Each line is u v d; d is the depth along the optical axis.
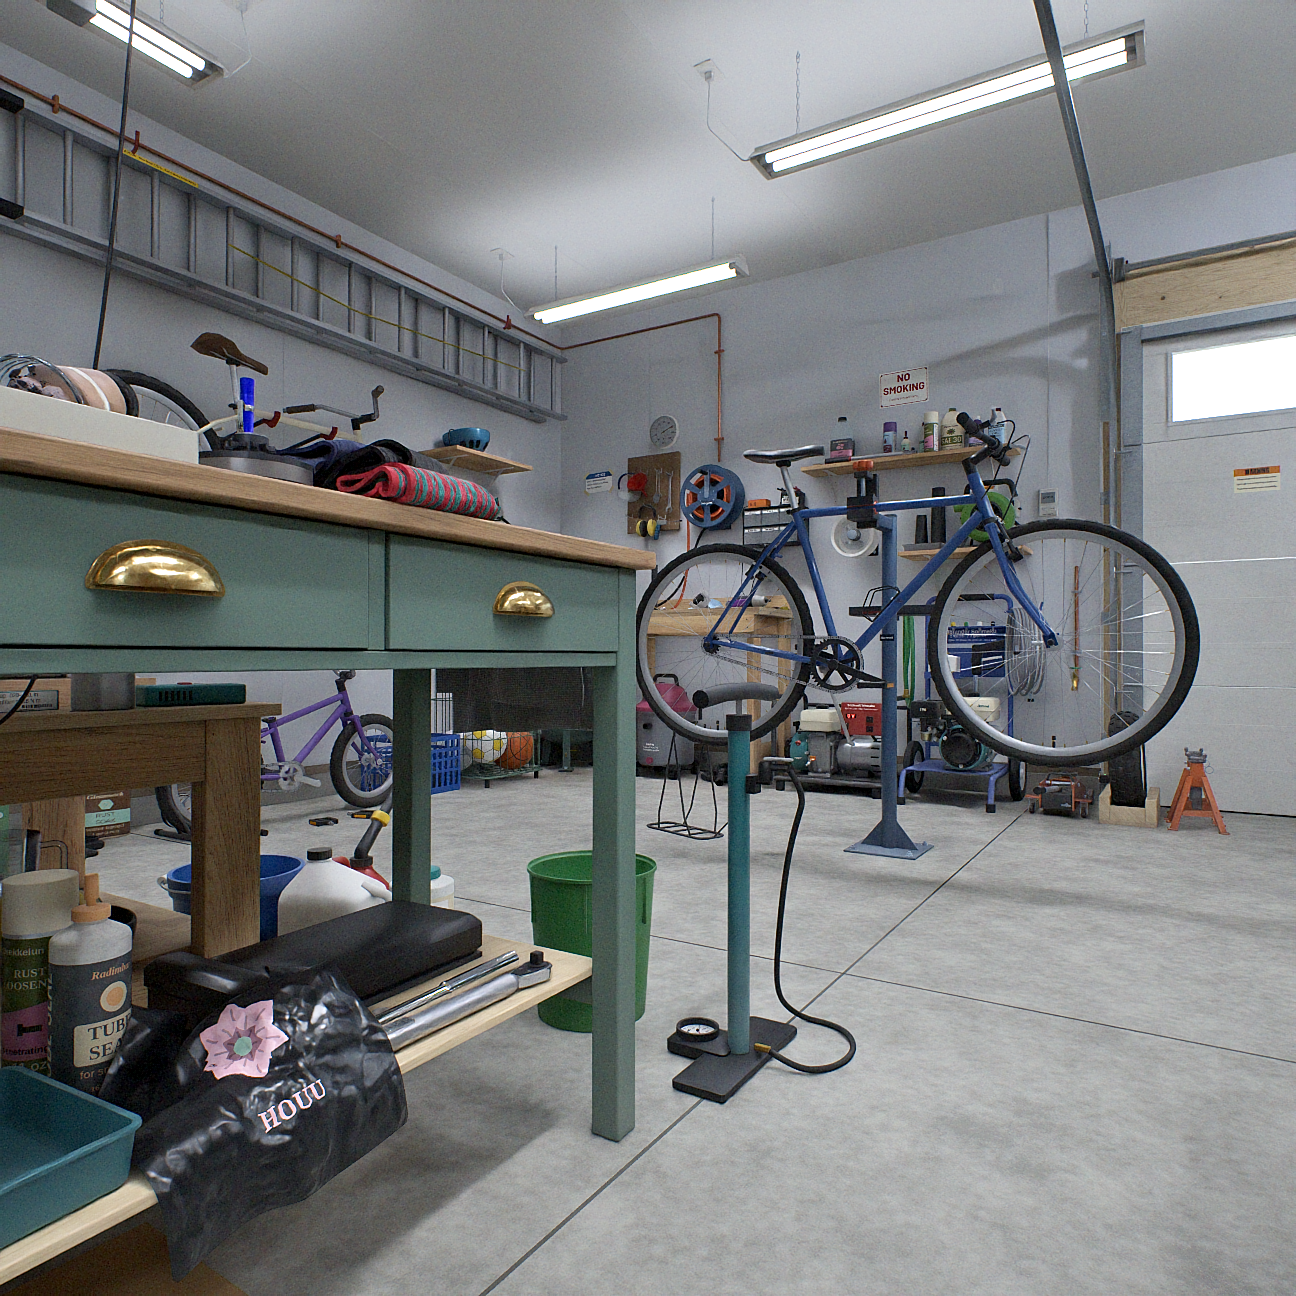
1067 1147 1.179
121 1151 0.703
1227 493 3.733
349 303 4.124
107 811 3.148
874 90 3.267
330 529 0.795
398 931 1.172
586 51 3.059
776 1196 1.070
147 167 3.321
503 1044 1.488
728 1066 1.371
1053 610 4.135
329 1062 0.863
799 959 1.909
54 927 0.891
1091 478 4.053
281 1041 0.844
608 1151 1.167
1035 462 4.180
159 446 0.667
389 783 3.901
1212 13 2.874
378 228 4.328
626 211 4.158
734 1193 1.076
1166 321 3.854
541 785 4.478
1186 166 3.769
